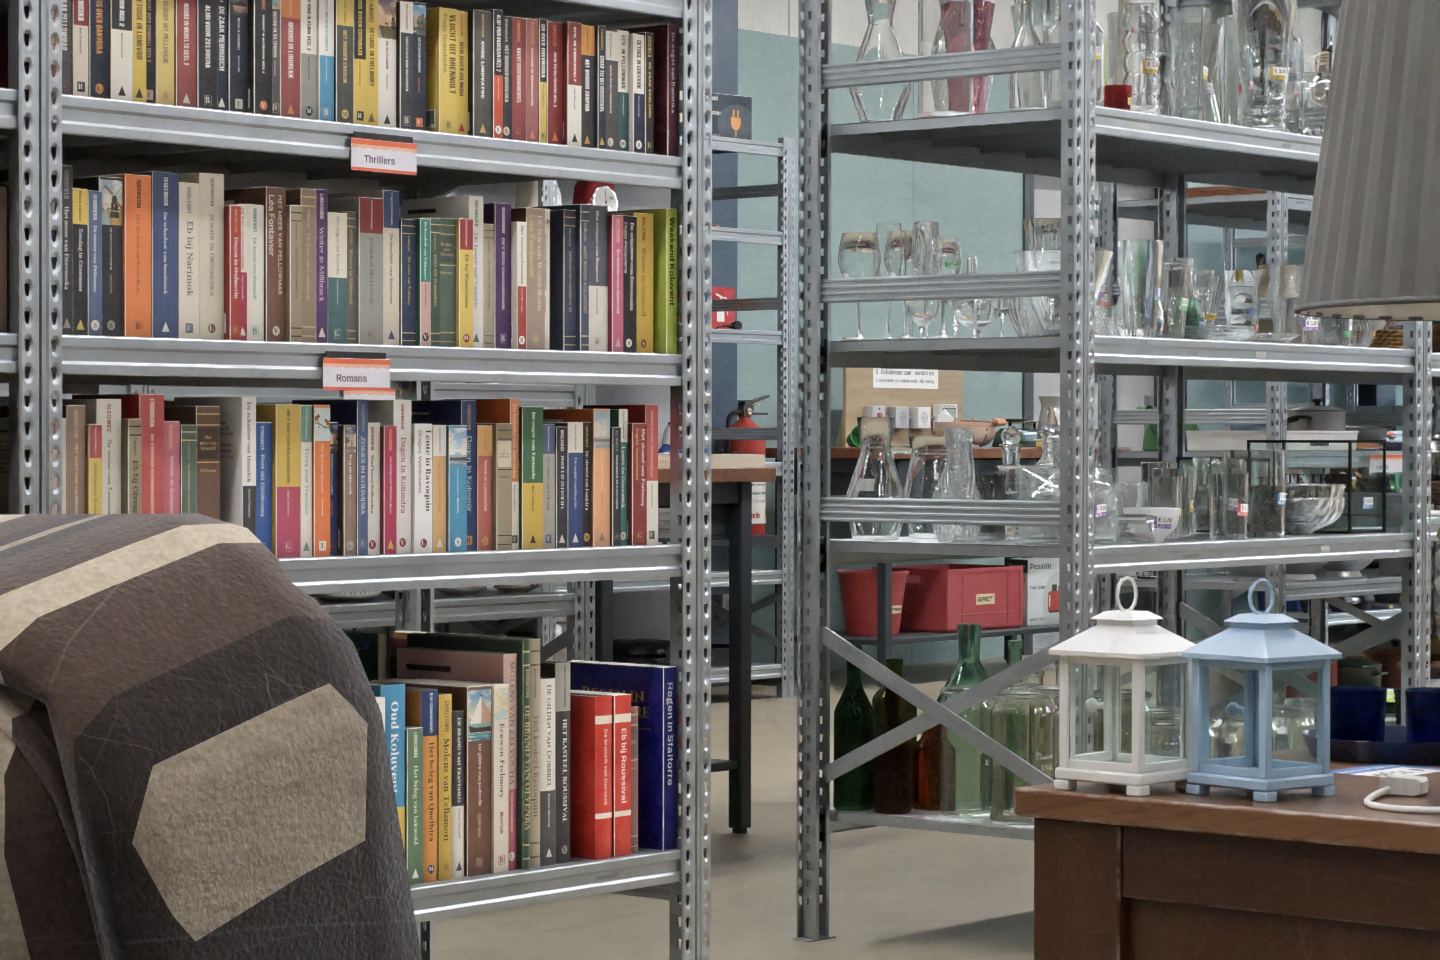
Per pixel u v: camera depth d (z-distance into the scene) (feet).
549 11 16.475
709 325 16.030
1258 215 33.344
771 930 20.132
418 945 2.308
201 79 13.670
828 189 19.746
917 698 19.278
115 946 2.106
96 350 13.184
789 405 38.090
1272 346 20.120
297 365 14.012
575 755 15.629
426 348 14.581
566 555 15.292
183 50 13.600
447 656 15.371
